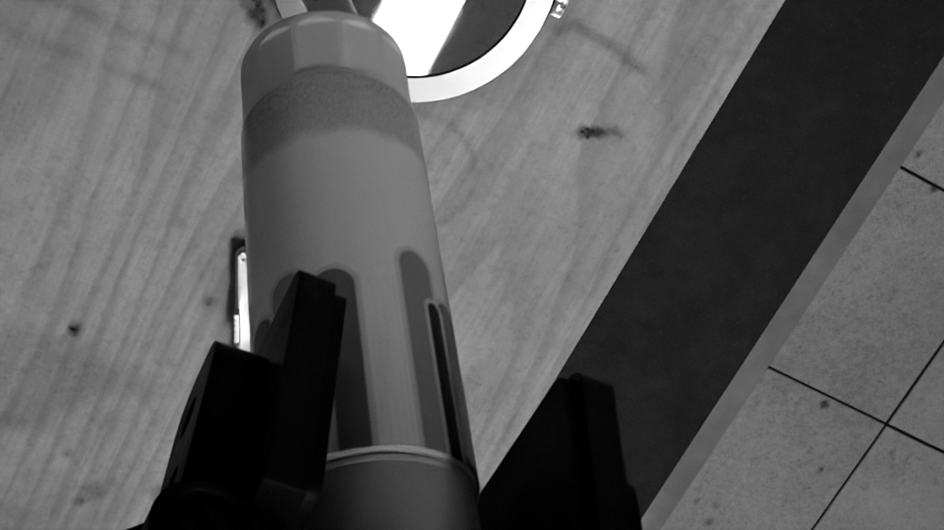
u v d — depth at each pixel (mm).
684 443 1639
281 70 212
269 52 217
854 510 1705
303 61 211
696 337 1586
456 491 167
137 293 576
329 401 148
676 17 551
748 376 1615
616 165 573
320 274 182
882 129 1508
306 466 136
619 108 563
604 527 151
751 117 1489
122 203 560
